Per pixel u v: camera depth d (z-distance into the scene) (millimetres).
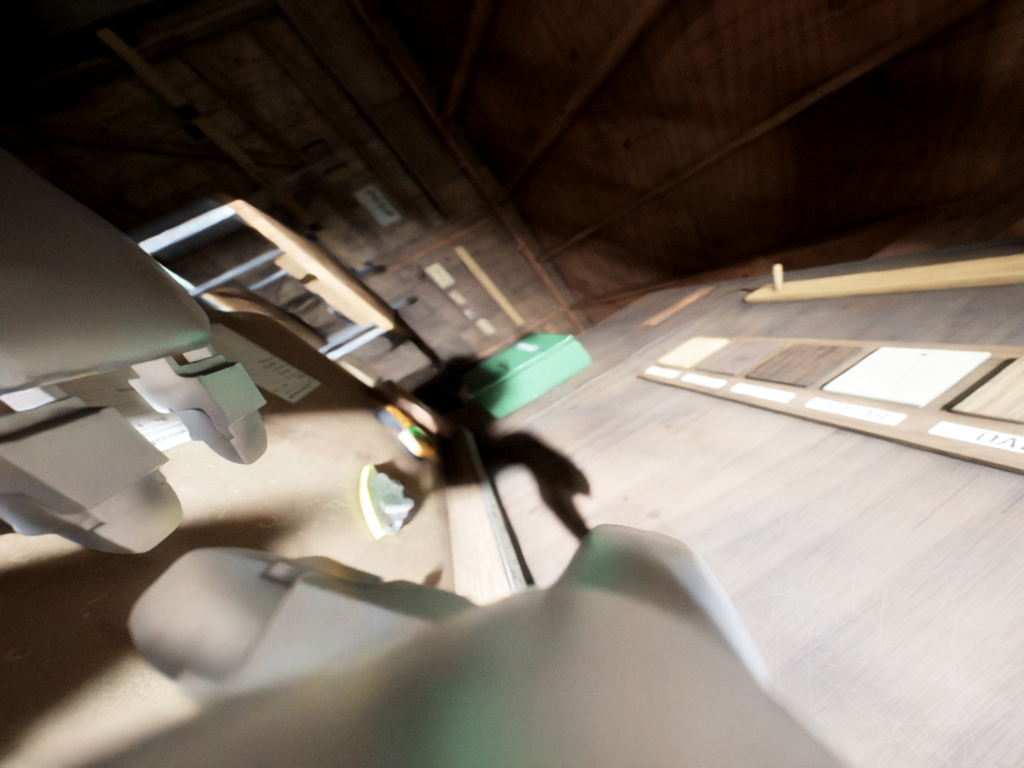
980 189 593
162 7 1321
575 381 718
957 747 135
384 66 1650
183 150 1550
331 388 426
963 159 880
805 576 211
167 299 100
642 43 1092
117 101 1430
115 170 1512
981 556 181
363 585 60
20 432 71
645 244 1775
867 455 261
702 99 1116
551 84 1385
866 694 158
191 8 1357
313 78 1623
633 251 1869
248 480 205
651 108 1231
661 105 1203
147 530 99
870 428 270
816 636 184
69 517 80
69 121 1406
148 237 1645
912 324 366
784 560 225
